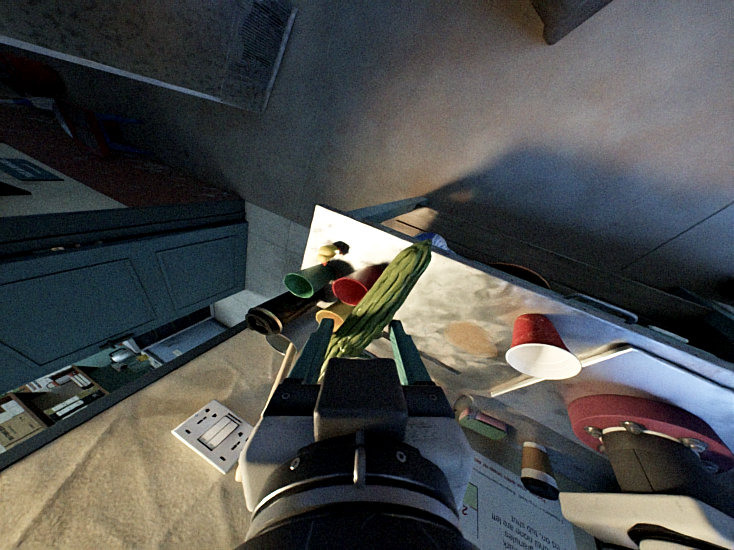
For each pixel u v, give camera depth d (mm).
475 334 454
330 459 67
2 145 1350
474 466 547
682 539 248
